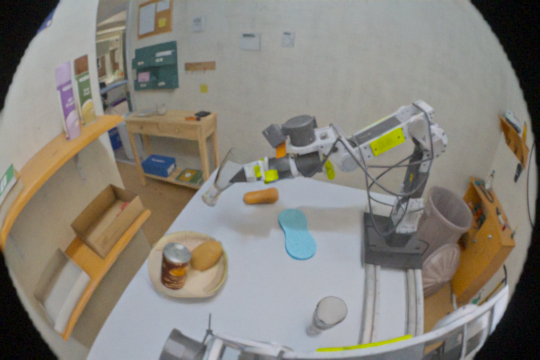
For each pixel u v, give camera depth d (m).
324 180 1.882
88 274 0.446
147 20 1.382
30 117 0.285
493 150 1.110
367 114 1.457
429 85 1.151
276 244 0.706
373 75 1.281
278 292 0.567
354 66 1.291
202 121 1.617
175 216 1.915
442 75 1.057
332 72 1.366
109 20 2.921
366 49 1.190
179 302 0.516
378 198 0.901
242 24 1.313
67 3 0.187
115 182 0.742
